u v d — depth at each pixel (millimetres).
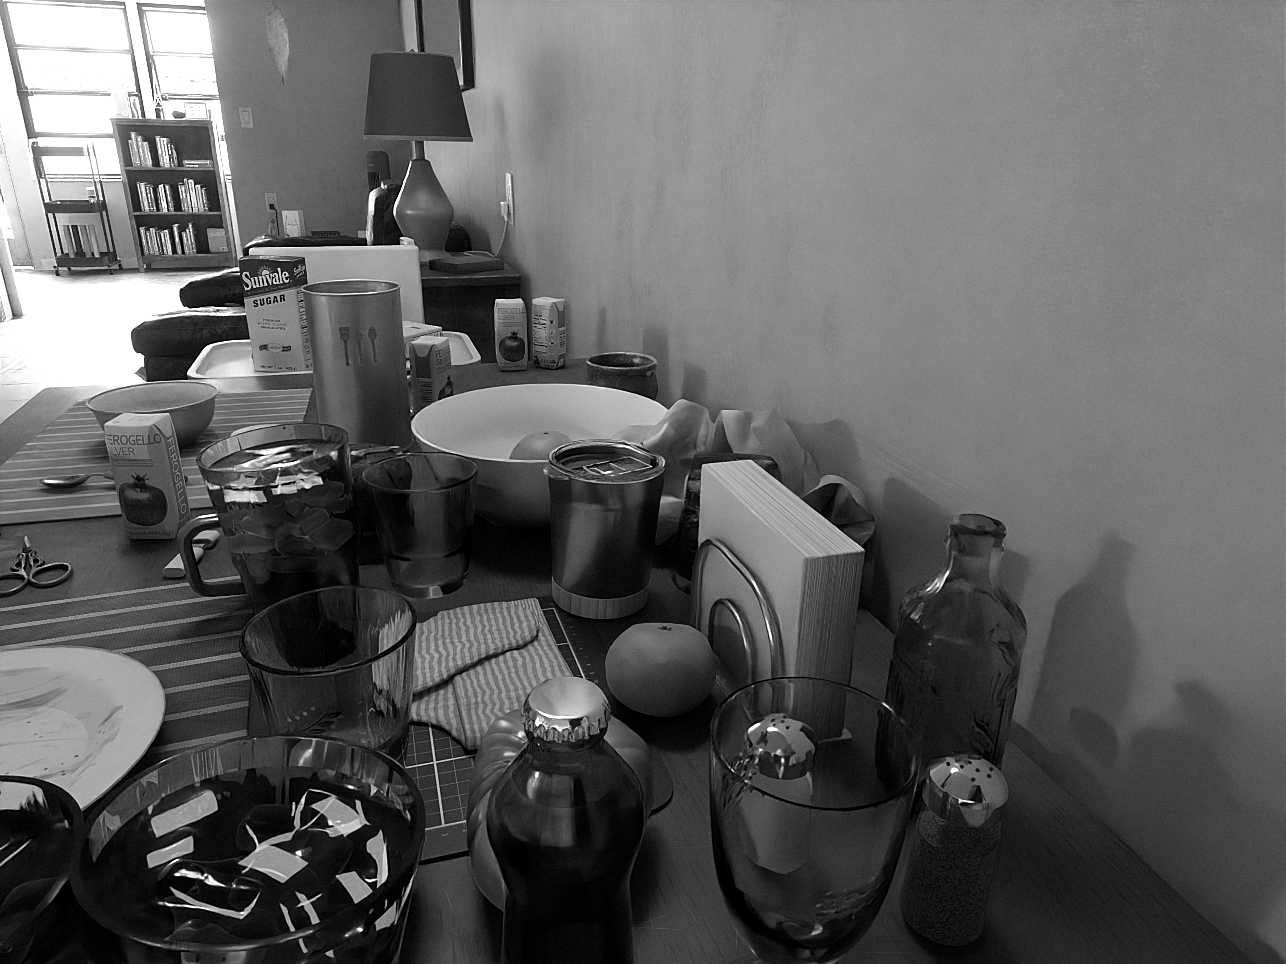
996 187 506
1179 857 428
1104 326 441
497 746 406
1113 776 464
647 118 1084
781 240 770
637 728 509
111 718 484
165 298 6148
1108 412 444
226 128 5258
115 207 7339
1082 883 410
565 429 900
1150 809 442
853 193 652
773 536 476
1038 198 476
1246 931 397
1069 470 473
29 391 3855
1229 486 384
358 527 641
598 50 1261
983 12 502
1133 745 449
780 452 642
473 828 377
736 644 543
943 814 353
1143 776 445
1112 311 435
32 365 4292
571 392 898
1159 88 398
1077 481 468
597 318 1414
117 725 475
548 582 682
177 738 493
